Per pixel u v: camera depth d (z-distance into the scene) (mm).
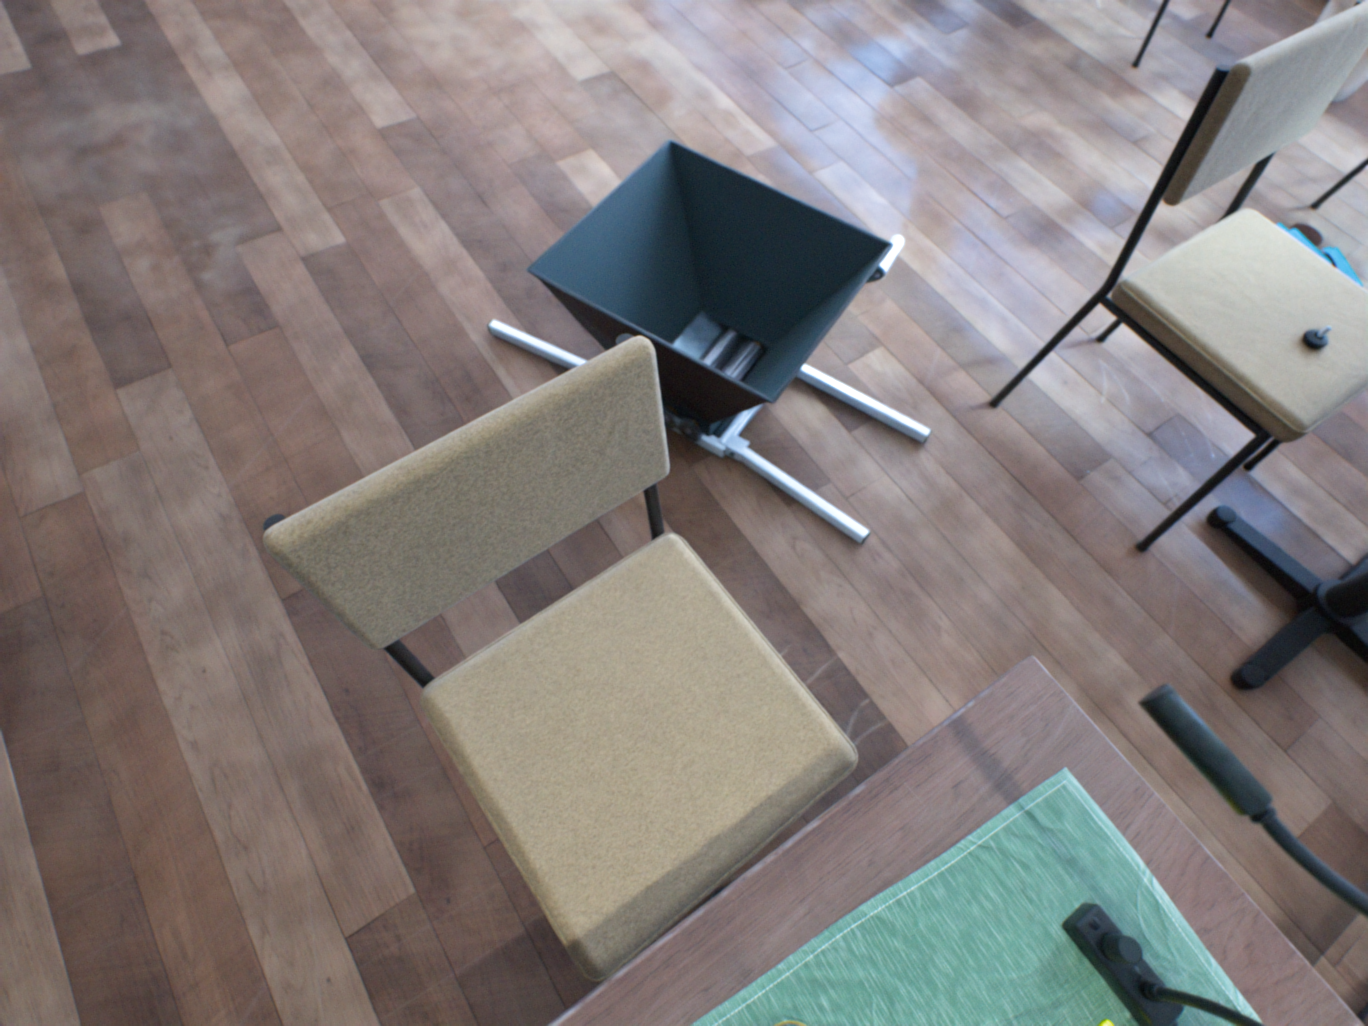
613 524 1548
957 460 1678
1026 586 1540
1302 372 1246
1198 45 2546
